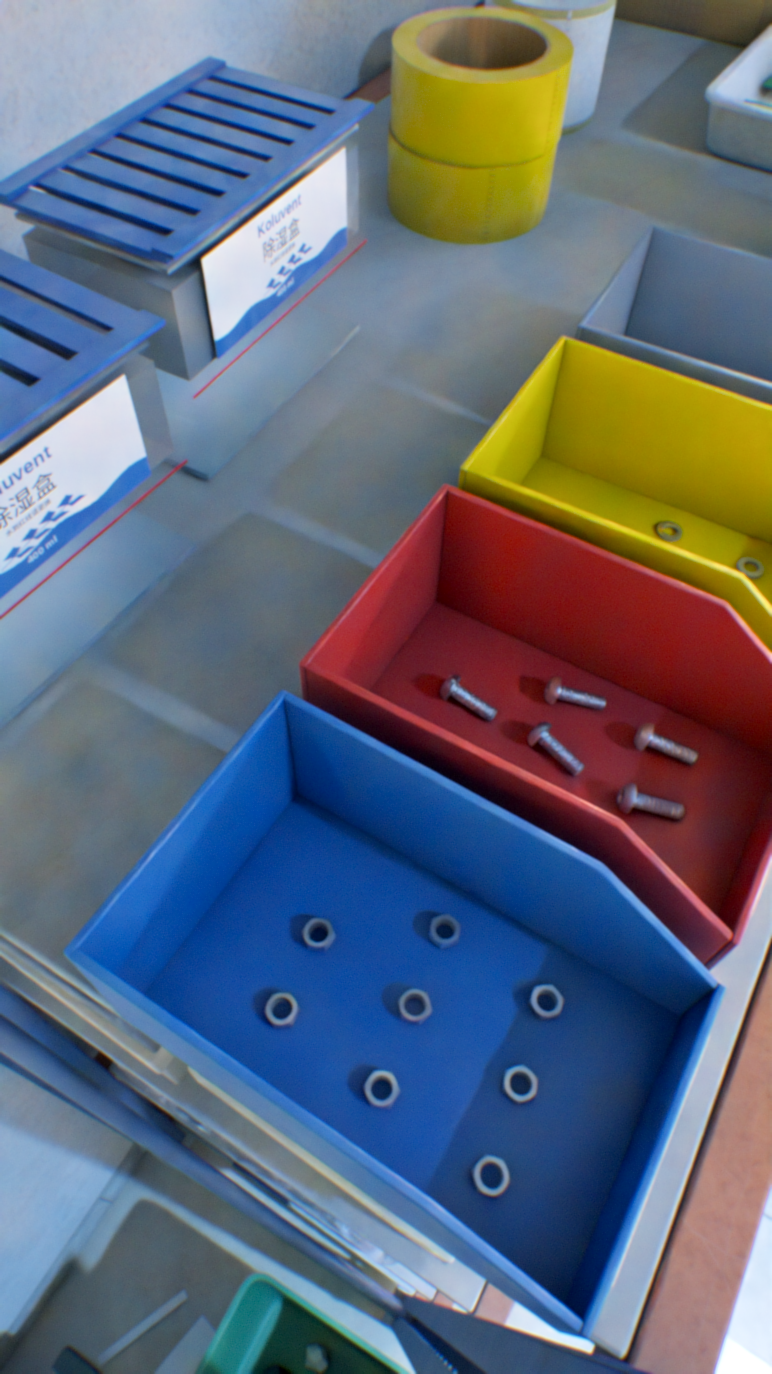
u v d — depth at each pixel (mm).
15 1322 1305
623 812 329
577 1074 277
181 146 379
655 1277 254
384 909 307
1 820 328
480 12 541
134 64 514
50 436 292
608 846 265
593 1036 284
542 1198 258
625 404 394
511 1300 592
